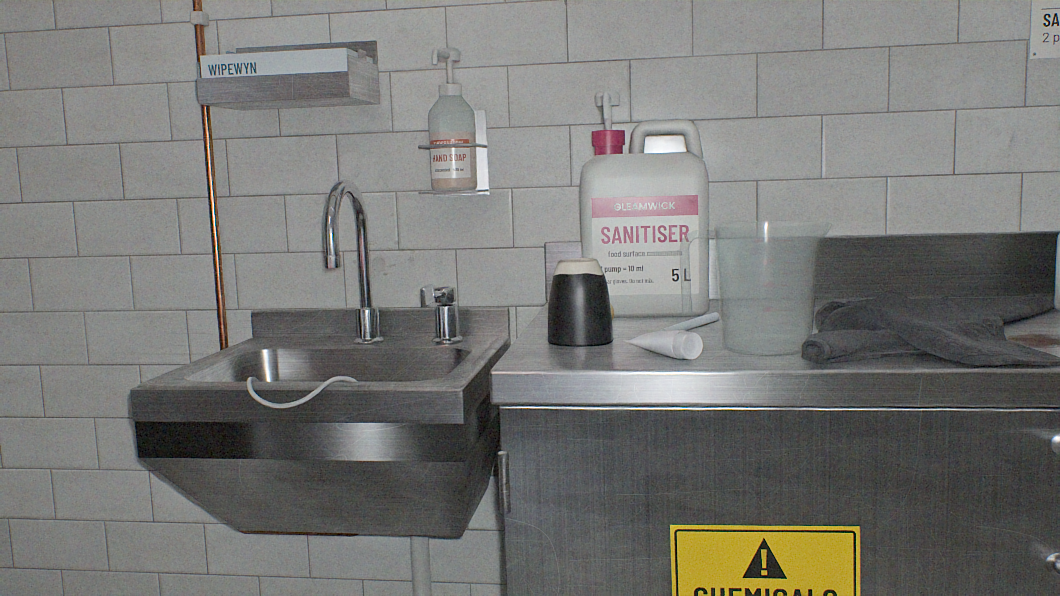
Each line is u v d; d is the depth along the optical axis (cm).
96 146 155.4
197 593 164.4
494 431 140.2
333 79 132.4
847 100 137.4
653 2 139.4
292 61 133.7
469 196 147.5
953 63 134.6
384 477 118.8
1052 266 134.2
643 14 139.8
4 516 167.9
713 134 140.8
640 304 126.1
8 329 162.5
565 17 141.5
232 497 127.9
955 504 91.8
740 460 94.3
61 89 154.9
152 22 151.0
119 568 166.0
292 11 147.5
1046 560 91.3
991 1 132.7
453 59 138.1
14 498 167.1
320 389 113.8
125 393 161.0
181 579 164.5
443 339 142.1
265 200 152.5
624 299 126.2
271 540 160.9
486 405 128.4
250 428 116.9
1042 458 90.0
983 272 135.7
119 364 160.4
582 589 98.7
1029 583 91.9
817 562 94.6
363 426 114.7
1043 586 91.7
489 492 153.9
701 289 125.2
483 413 126.1
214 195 150.7
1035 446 90.0
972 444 90.8
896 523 92.9
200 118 152.1
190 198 154.3
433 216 148.8
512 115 144.7
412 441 114.0
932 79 135.3
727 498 95.1
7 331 162.6
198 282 156.2
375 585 159.2
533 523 98.4
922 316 112.4
